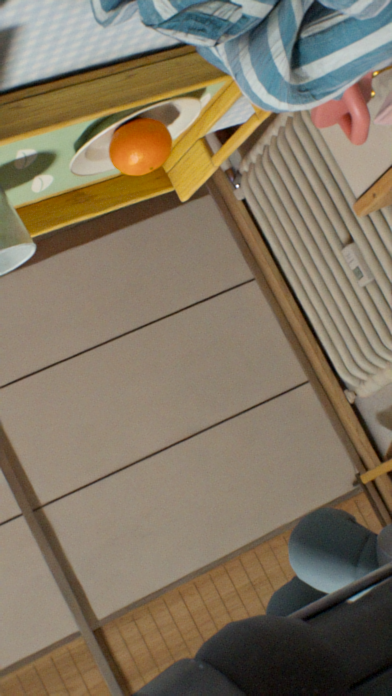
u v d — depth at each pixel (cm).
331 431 347.3
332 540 29.3
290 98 105.0
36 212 150.9
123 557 323.0
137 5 102.6
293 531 30.1
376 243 289.9
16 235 132.8
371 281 297.5
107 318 339.0
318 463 343.8
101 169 145.5
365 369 313.2
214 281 350.0
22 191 145.6
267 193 318.8
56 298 336.7
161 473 331.5
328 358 351.4
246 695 21.1
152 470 331.1
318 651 21.8
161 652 319.2
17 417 325.5
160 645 319.6
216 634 22.5
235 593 328.2
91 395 332.2
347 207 295.6
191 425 337.2
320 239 307.8
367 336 305.4
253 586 329.9
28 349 331.0
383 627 22.7
